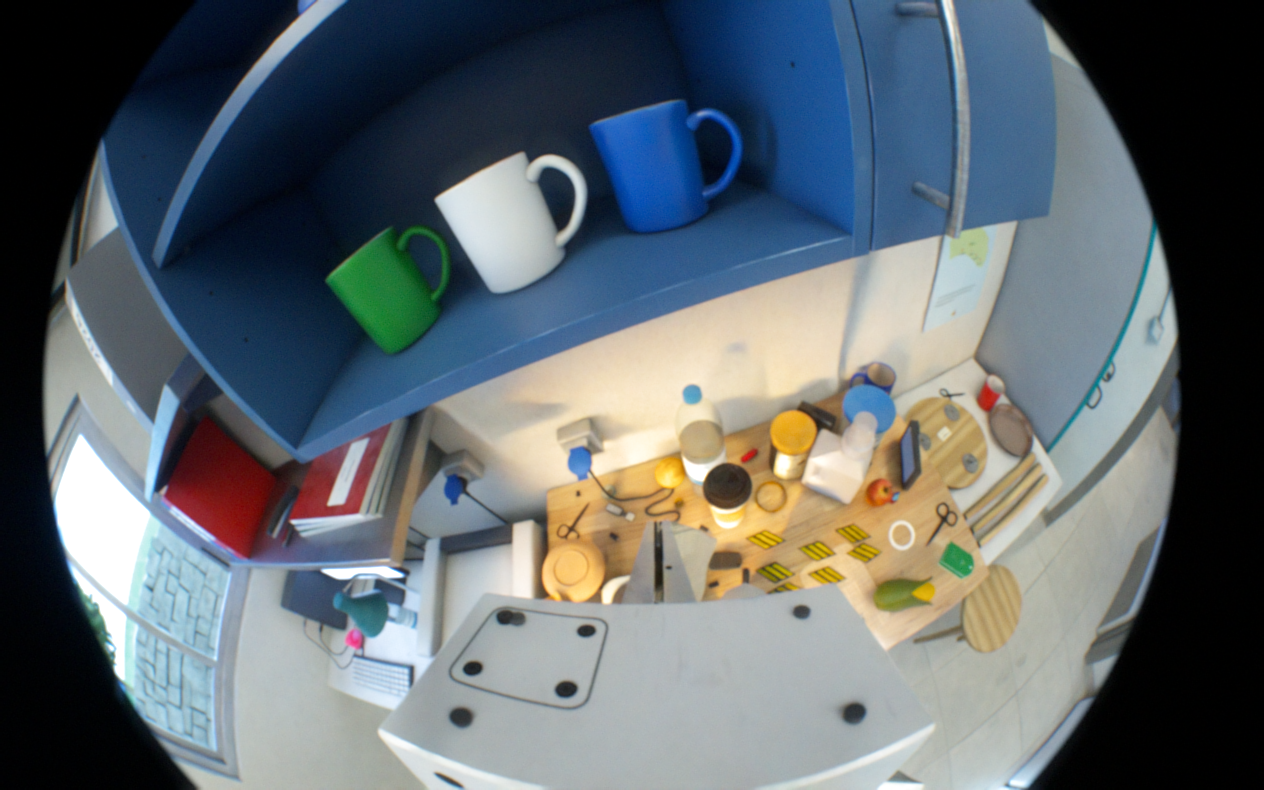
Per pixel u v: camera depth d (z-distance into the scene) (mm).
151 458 176
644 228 248
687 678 68
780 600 94
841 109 119
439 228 373
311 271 296
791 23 102
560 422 709
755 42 144
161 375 178
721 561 604
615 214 316
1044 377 443
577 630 91
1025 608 495
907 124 112
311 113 137
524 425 701
